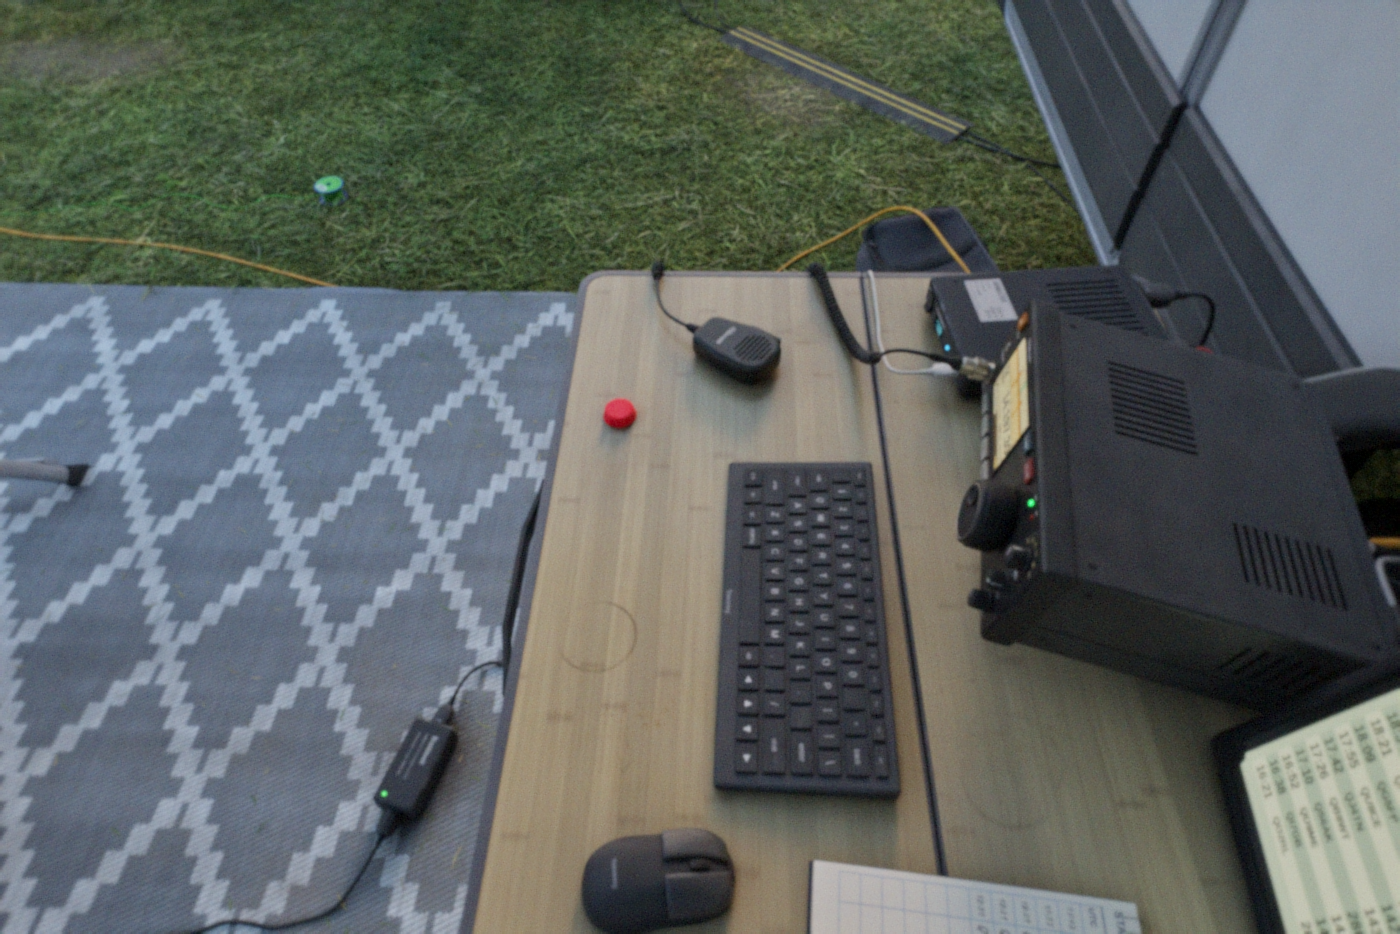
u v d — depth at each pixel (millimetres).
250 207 2266
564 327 1966
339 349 1930
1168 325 916
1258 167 1054
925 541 750
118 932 1208
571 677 675
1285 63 1011
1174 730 643
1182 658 604
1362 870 507
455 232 2146
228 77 2678
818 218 2219
